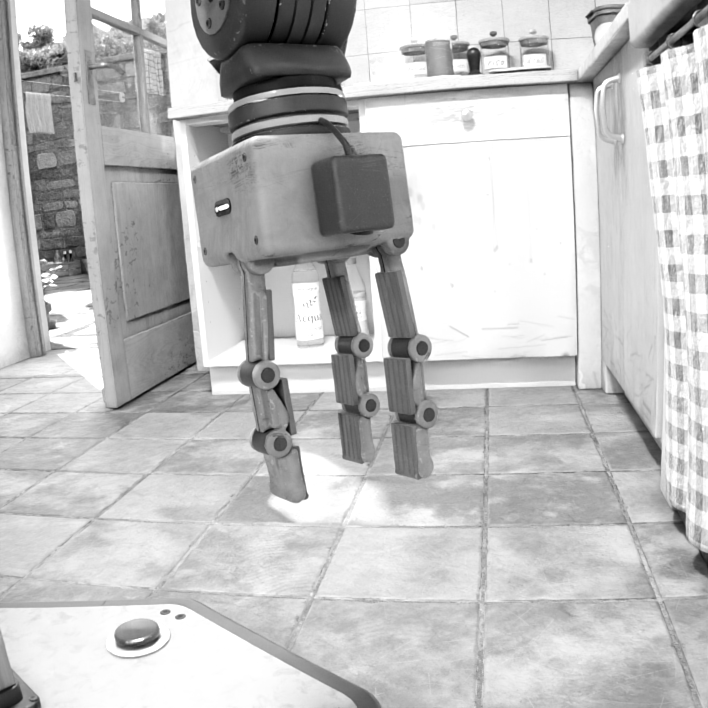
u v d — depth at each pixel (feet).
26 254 10.400
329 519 4.371
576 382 6.907
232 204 1.173
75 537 4.315
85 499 4.925
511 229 6.546
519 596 3.319
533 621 3.099
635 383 4.902
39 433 6.607
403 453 1.313
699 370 3.063
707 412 3.064
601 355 6.652
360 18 7.684
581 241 6.479
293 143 1.123
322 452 5.596
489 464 5.066
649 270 4.314
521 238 6.545
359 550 3.937
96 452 5.952
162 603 1.850
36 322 10.685
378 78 7.780
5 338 10.143
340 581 3.614
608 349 6.060
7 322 10.204
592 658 2.781
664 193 3.371
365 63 7.773
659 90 3.259
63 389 8.381
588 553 3.659
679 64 2.832
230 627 1.721
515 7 7.360
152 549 4.103
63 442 6.285
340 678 1.498
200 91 8.209
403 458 1.315
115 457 5.797
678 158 2.973
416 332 1.280
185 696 1.454
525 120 6.332
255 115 1.174
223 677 1.516
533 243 6.533
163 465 5.534
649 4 3.290
